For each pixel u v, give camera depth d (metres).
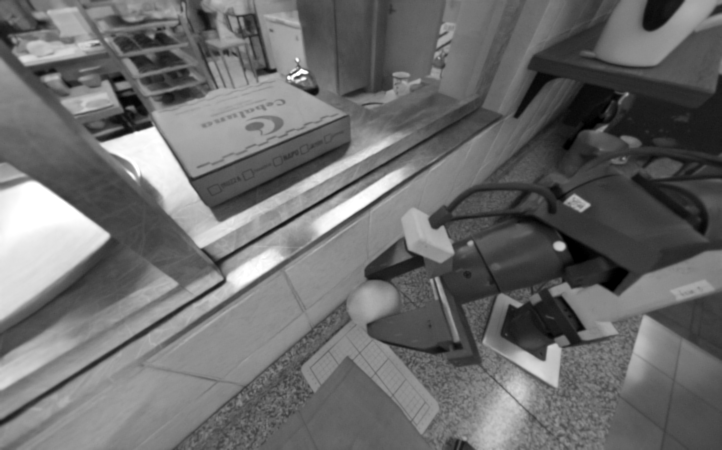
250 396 0.404
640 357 1.248
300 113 0.371
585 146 0.802
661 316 1.386
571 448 0.402
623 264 0.138
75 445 0.217
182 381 0.275
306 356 0.492
